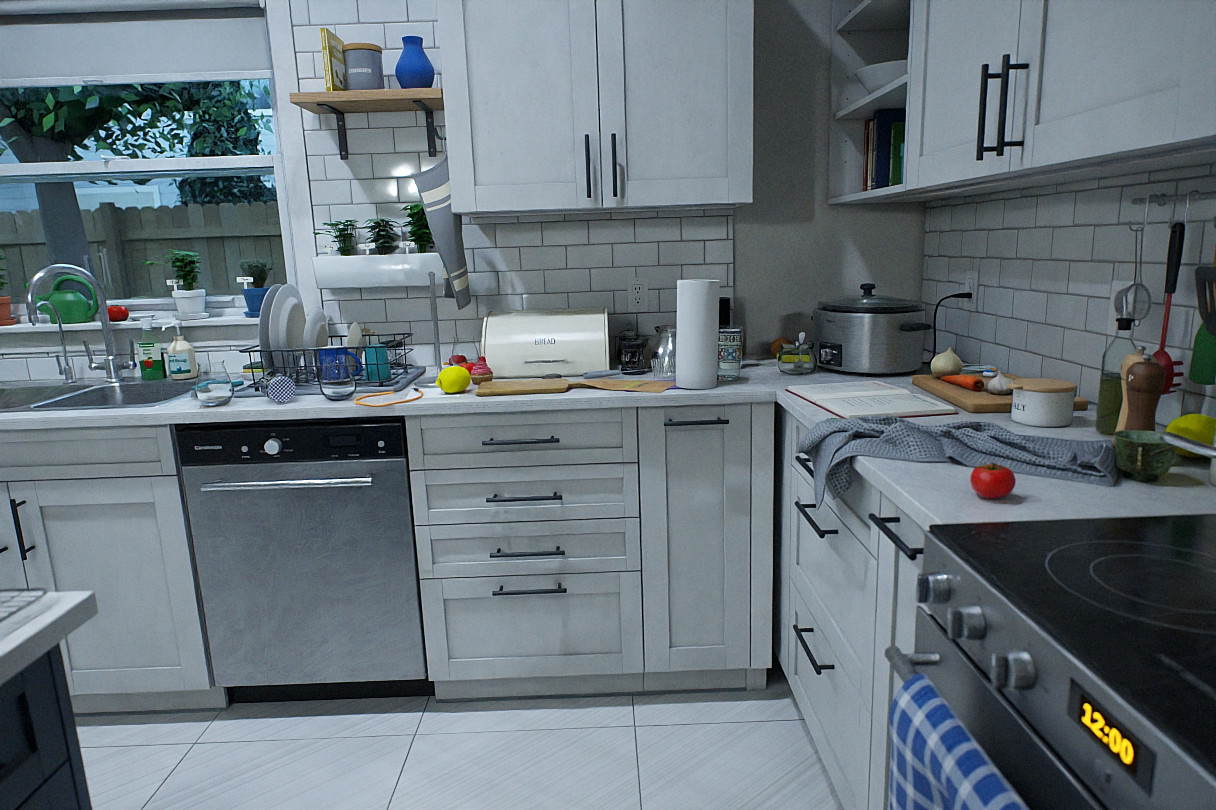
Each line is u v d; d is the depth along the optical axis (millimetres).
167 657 2113
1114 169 1401
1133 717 618
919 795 853
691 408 1982
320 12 2333
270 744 2055
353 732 2093
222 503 2024
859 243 2503
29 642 794
